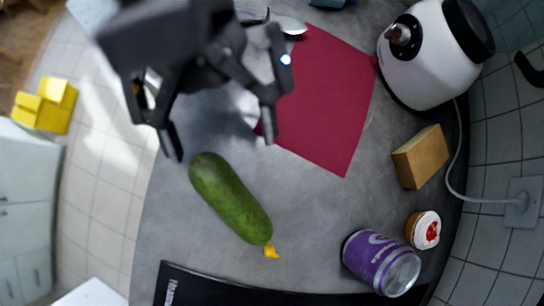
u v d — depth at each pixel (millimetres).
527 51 100
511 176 140
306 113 288
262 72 300
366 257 185
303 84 296
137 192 1125
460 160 273
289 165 275
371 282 156
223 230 257
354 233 255
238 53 154
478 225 189
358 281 237
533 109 99
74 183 1120
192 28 64
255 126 284
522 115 130
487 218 172
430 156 236
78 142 1177
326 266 245
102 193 1116
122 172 1147
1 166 556
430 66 196
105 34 58
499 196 159
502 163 172
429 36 183
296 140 281
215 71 157
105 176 1138
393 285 138
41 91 1065
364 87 296
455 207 254
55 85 1072
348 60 306
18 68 1313
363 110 289
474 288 118
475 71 153
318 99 292
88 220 1073
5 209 553
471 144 273
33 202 798
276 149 279
